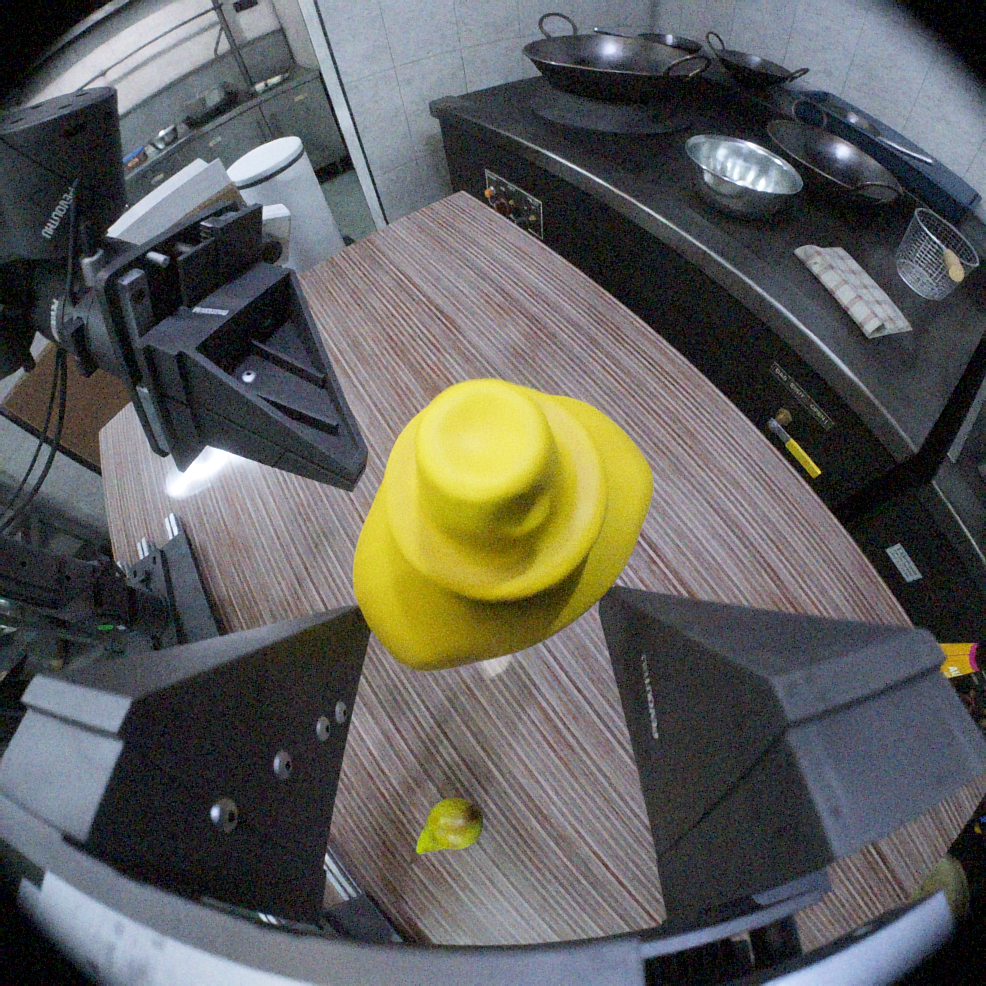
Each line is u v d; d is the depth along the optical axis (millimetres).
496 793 411
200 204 826
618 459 101
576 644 466
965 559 394
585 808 396
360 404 611
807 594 455
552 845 383
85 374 137
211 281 137
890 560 561
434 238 744
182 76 1456
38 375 741
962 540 391
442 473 55
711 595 470
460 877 374
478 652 92
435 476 55
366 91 789
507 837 390
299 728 76
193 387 133
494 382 58
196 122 1545
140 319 115
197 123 1556
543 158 678
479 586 70
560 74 623
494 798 409
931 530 456
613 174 614
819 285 508
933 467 435
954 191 523
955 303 490
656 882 351
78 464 1048
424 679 465
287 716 73
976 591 399
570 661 460
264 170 1210
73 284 113
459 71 853
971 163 449
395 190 1095
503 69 900
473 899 362
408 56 753
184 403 140
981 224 505
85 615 343
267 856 53
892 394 419
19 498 926
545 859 377
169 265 121
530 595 71
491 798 409
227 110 1586
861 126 615
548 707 443
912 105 484
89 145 83
